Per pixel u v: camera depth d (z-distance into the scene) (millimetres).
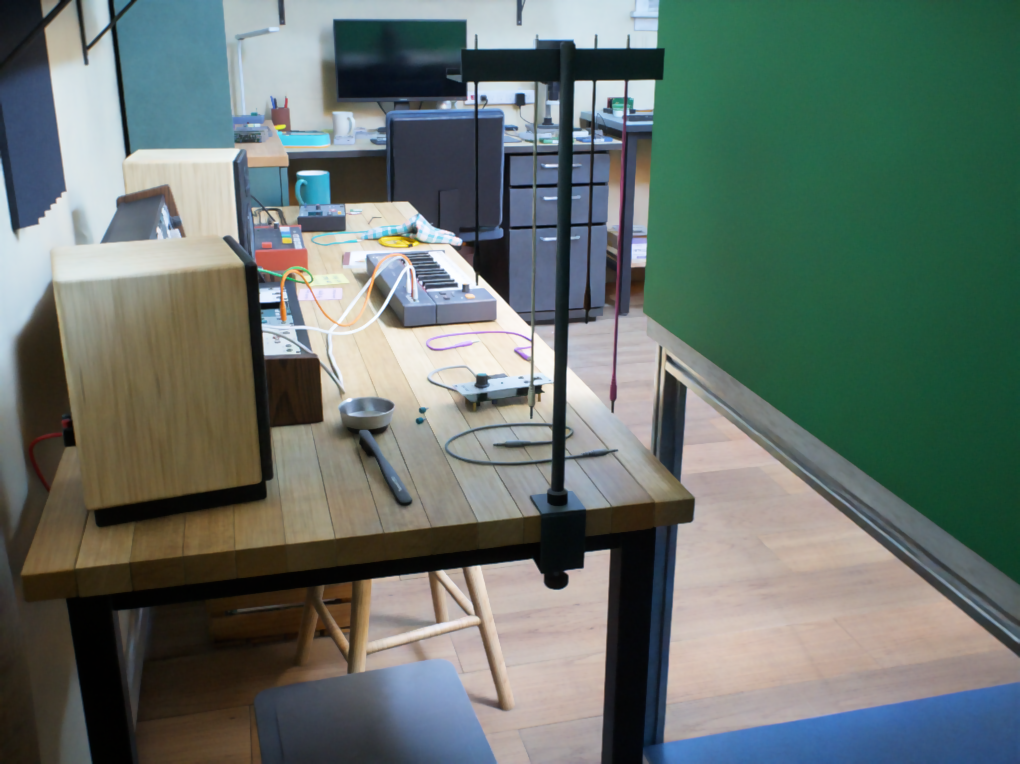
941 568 823
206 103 2694
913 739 1530
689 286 1188
